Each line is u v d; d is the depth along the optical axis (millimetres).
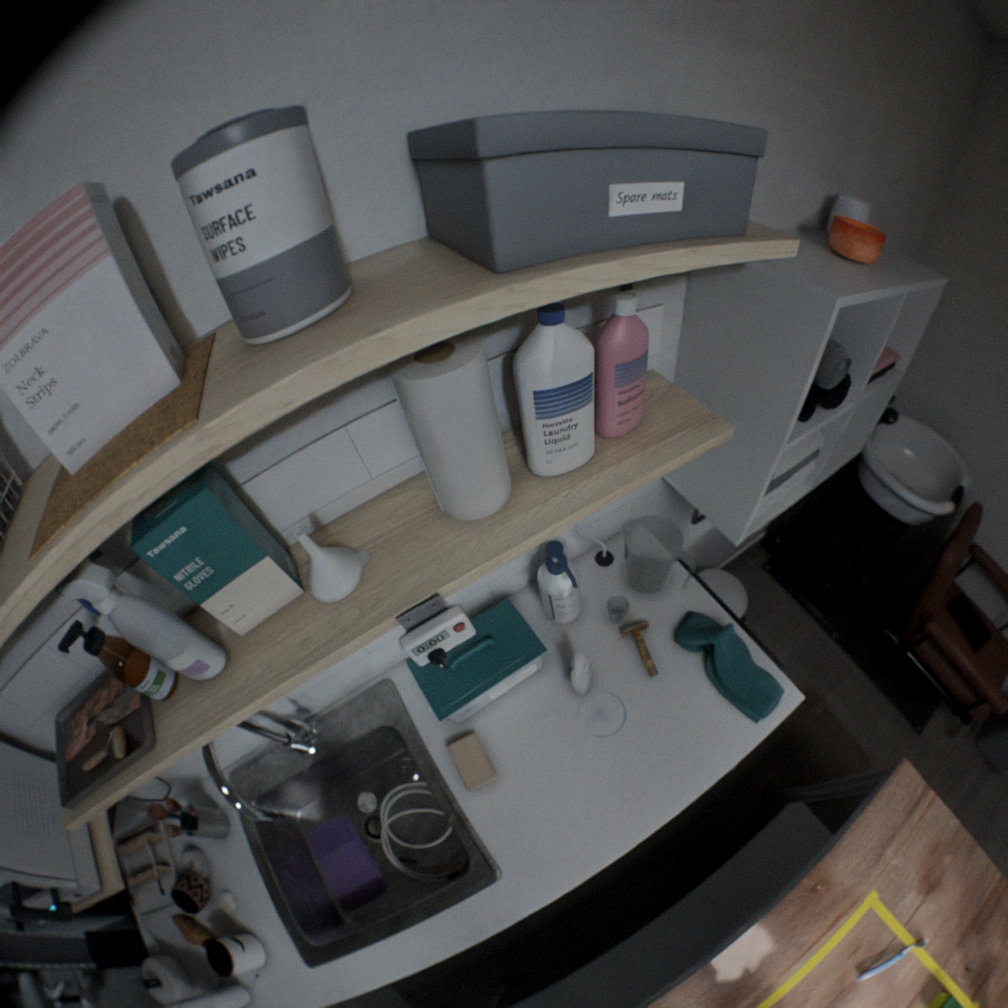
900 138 568
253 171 141
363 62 183
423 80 228
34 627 254
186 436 184
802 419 699
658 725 846
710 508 937
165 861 545
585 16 227
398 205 323
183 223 195
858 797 1461
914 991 439
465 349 393
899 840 657
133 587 366
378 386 468
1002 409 1142
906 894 583
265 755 756
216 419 191
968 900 538
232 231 163
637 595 1017
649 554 1082
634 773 790
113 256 122
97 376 159
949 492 1293
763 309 550
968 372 1200
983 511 1407
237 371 222
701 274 602
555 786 774
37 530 143
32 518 153
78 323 126
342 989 481
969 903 533
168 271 214
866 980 484
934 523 1667
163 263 205
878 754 1559
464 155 206
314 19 120
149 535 282
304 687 748
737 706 859
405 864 790
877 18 273
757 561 2137
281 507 477
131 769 317
